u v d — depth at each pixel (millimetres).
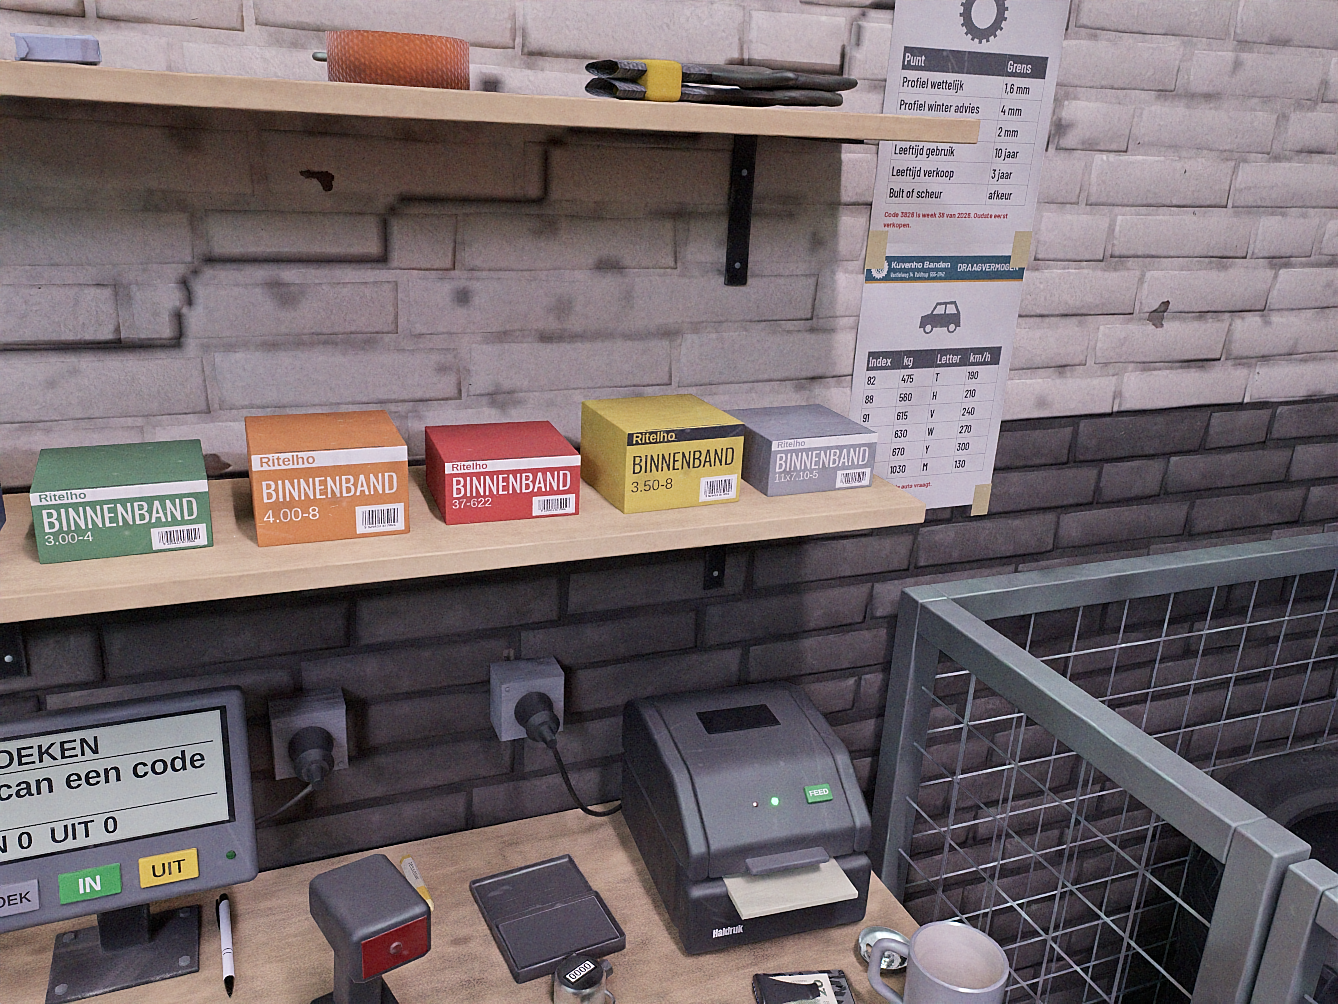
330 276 976
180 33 876
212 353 960
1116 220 1288
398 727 1146
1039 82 1182
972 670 1202
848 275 1175
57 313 904
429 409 1051
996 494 1355
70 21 848
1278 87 1311
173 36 875
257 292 955
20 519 881
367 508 874
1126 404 1386
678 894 1053
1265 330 1435
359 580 844
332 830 1157
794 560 1271
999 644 1187
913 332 1227
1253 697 1684
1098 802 1631
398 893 868
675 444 960
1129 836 1681
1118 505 1448
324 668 1094
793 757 1086
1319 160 1376
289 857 1149
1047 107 1196
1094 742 1039
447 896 1106
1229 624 1607
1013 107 1180
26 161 863
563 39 982
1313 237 1412
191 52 881
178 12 868
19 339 900
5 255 878
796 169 1109
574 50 989
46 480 810
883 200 1157
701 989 1008
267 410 994
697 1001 995
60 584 774
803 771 1078
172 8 866
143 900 932
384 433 896
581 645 1198
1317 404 1523
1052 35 1169
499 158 997
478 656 1155
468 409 1065
